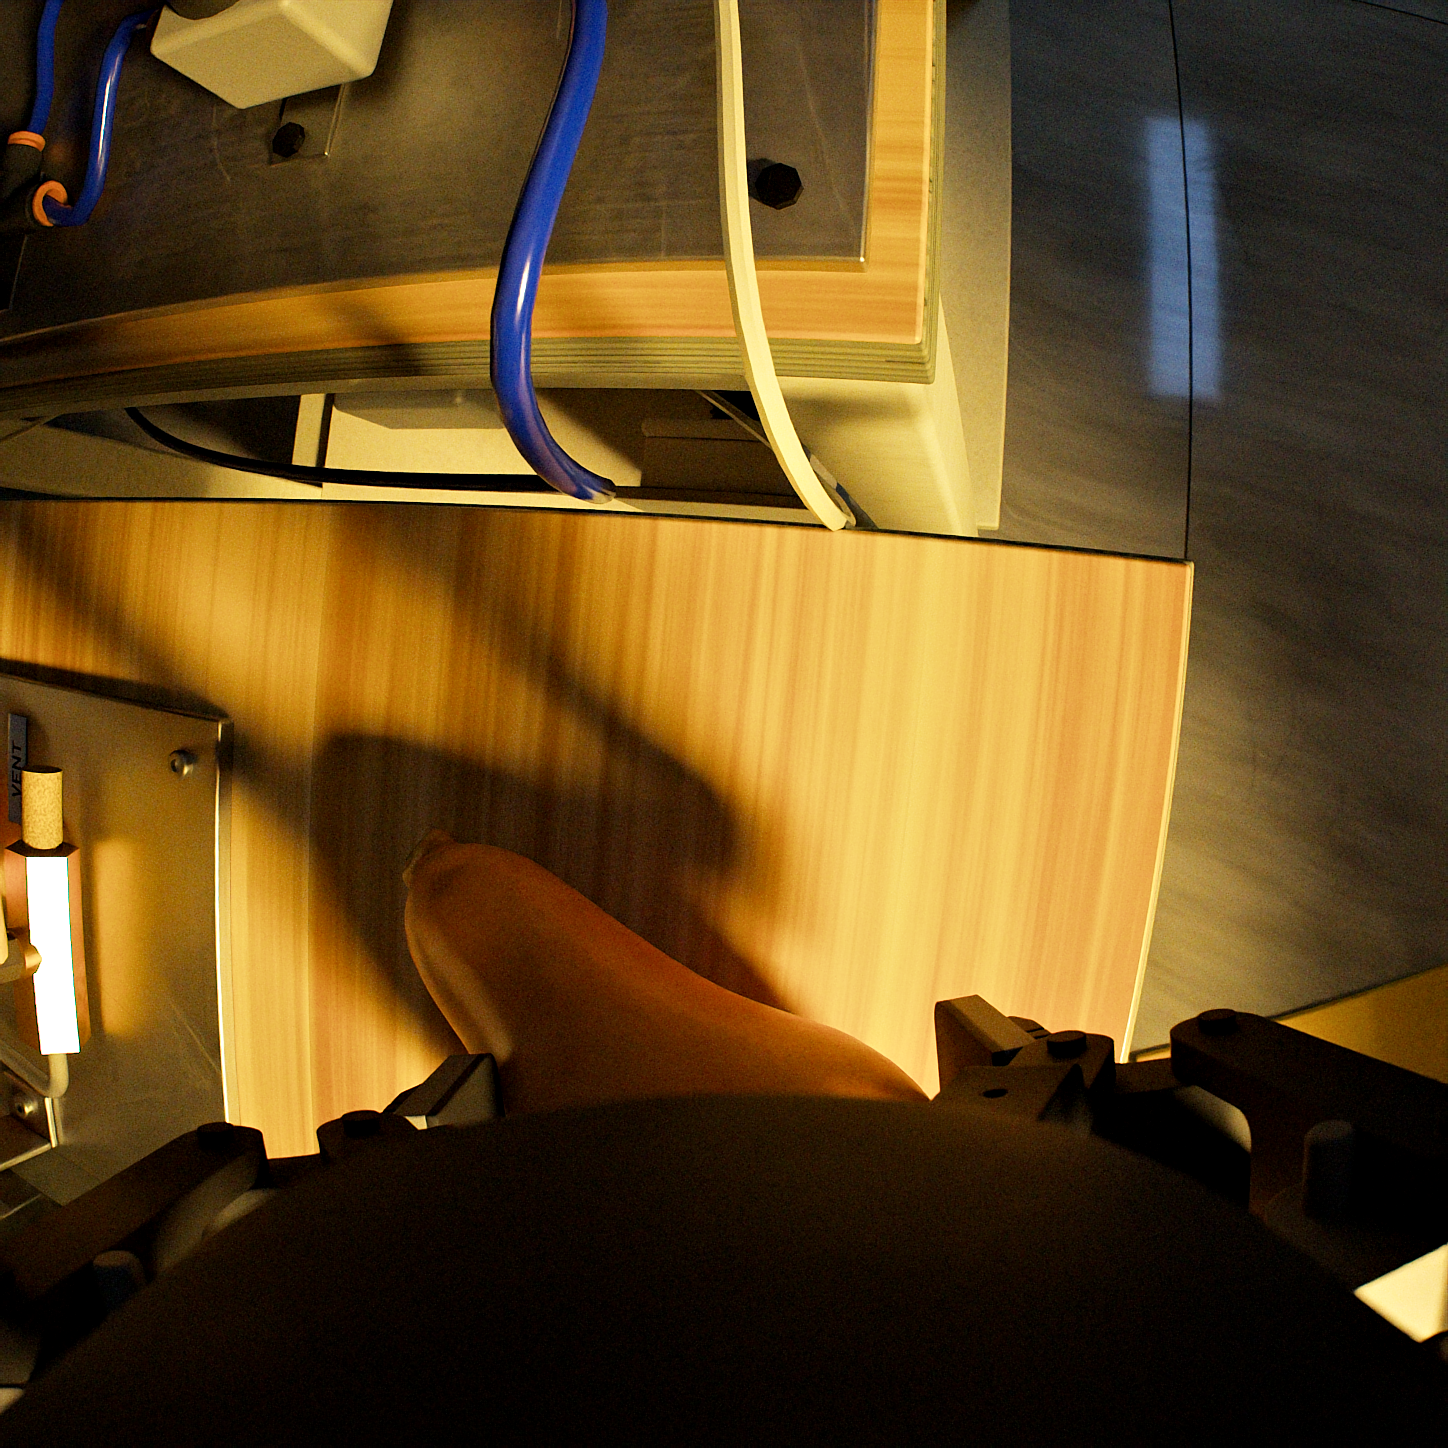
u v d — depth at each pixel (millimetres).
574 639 198
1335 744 839
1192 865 878
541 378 255
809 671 186
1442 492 804
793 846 186
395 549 208
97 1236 73
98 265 204
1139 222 883
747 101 161
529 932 166
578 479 181
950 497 358
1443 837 805
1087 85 892
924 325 161
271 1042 220
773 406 138
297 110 186
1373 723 828
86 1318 64
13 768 238
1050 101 903
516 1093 153
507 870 178
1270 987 854
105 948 228
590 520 197
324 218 185
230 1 147
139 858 224
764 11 160
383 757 209
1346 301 827
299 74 172
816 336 165
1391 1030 805
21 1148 227
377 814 210
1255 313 854
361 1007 212
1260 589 860
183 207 196
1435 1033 790
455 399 698
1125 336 891
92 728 228
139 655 230
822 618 185
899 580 181
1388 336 815
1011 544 177
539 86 172
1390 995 806
